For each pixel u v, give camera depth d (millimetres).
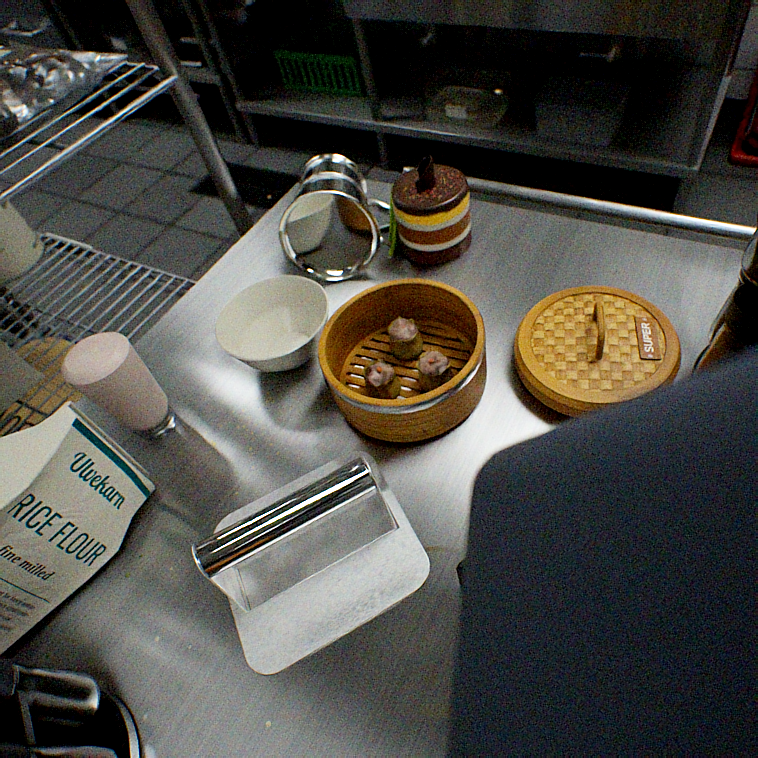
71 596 443
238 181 2319
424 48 1695
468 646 86
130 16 2717
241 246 698
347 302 518
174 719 380
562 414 491
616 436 58
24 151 2729
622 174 2026
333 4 2508
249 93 2355
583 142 1824
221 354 587
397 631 397
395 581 416
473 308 493
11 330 1693
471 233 645
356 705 372
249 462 500
